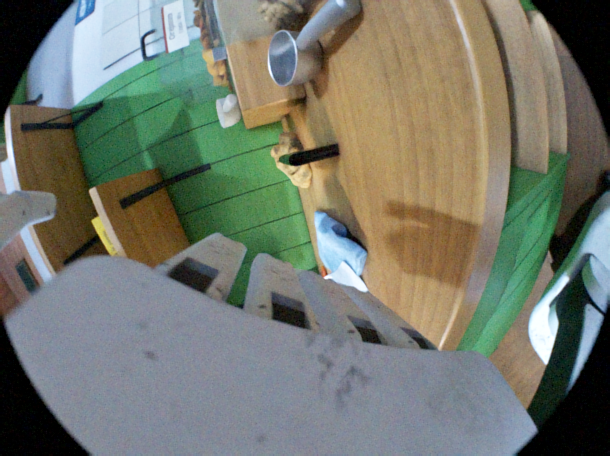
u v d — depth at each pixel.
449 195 0.101
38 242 0.196
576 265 0.161
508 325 0.472
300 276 0.084
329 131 0.242
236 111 0.369
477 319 0.225
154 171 0.446
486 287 0.186
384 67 0.108
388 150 0.145
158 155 0.463
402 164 0.135
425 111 0.095
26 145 0.150
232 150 0.517
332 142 0.246
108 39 0.269
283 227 0.633
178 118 0.446
